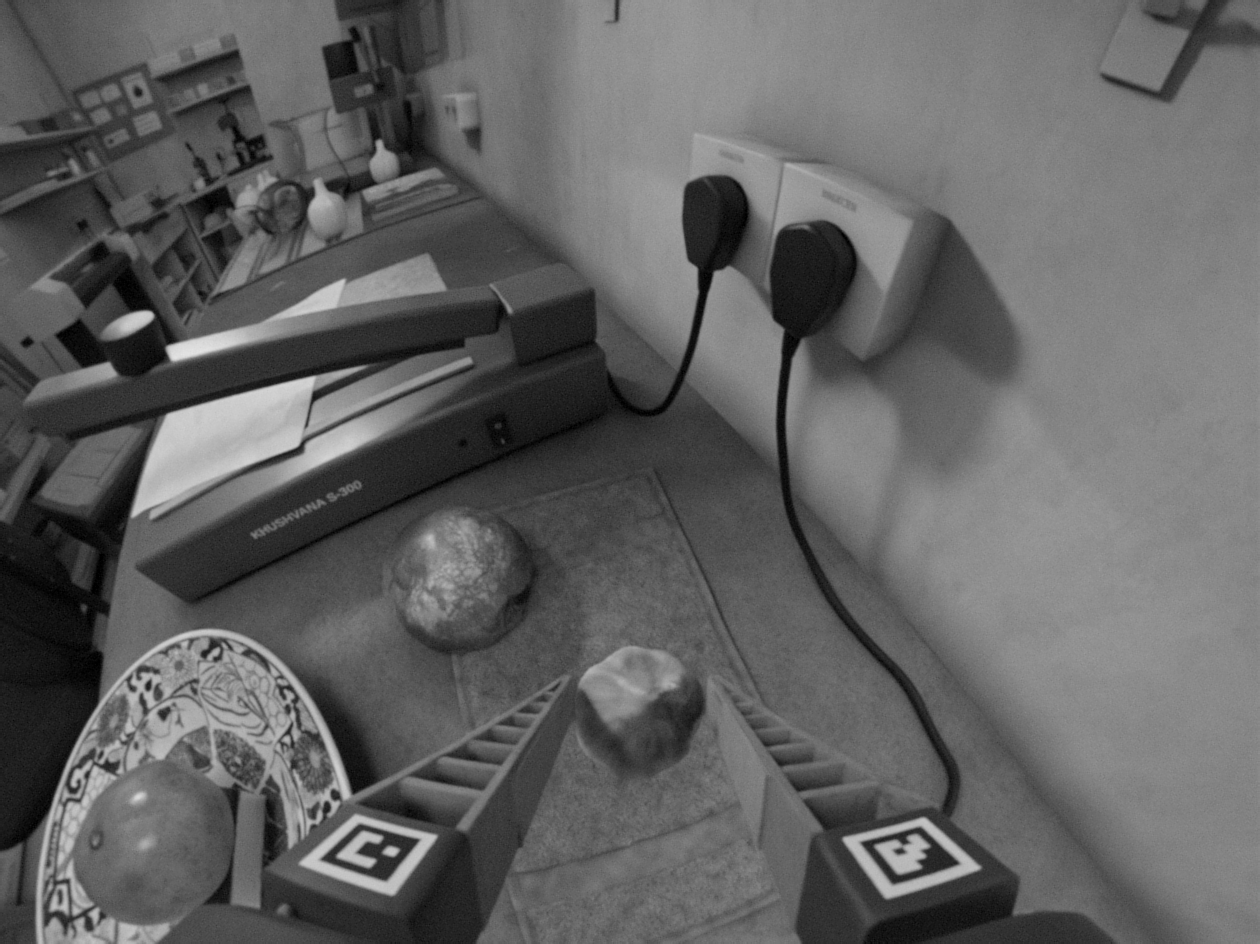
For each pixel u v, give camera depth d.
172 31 1.409
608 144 0.398
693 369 0.456
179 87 1.692
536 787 0.095
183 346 0.192
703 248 0.261
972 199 0.153
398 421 0.301
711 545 0.330
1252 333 0.070
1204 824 0.097
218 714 0.191
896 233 0.165
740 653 0.278
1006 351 0.173
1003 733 0.234
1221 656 0.096
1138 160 0.082
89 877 0.067
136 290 1.484
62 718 0.422
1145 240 0.093
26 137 0.875
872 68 0.156
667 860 0.191
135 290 1.480
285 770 0.174
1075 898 0.138
